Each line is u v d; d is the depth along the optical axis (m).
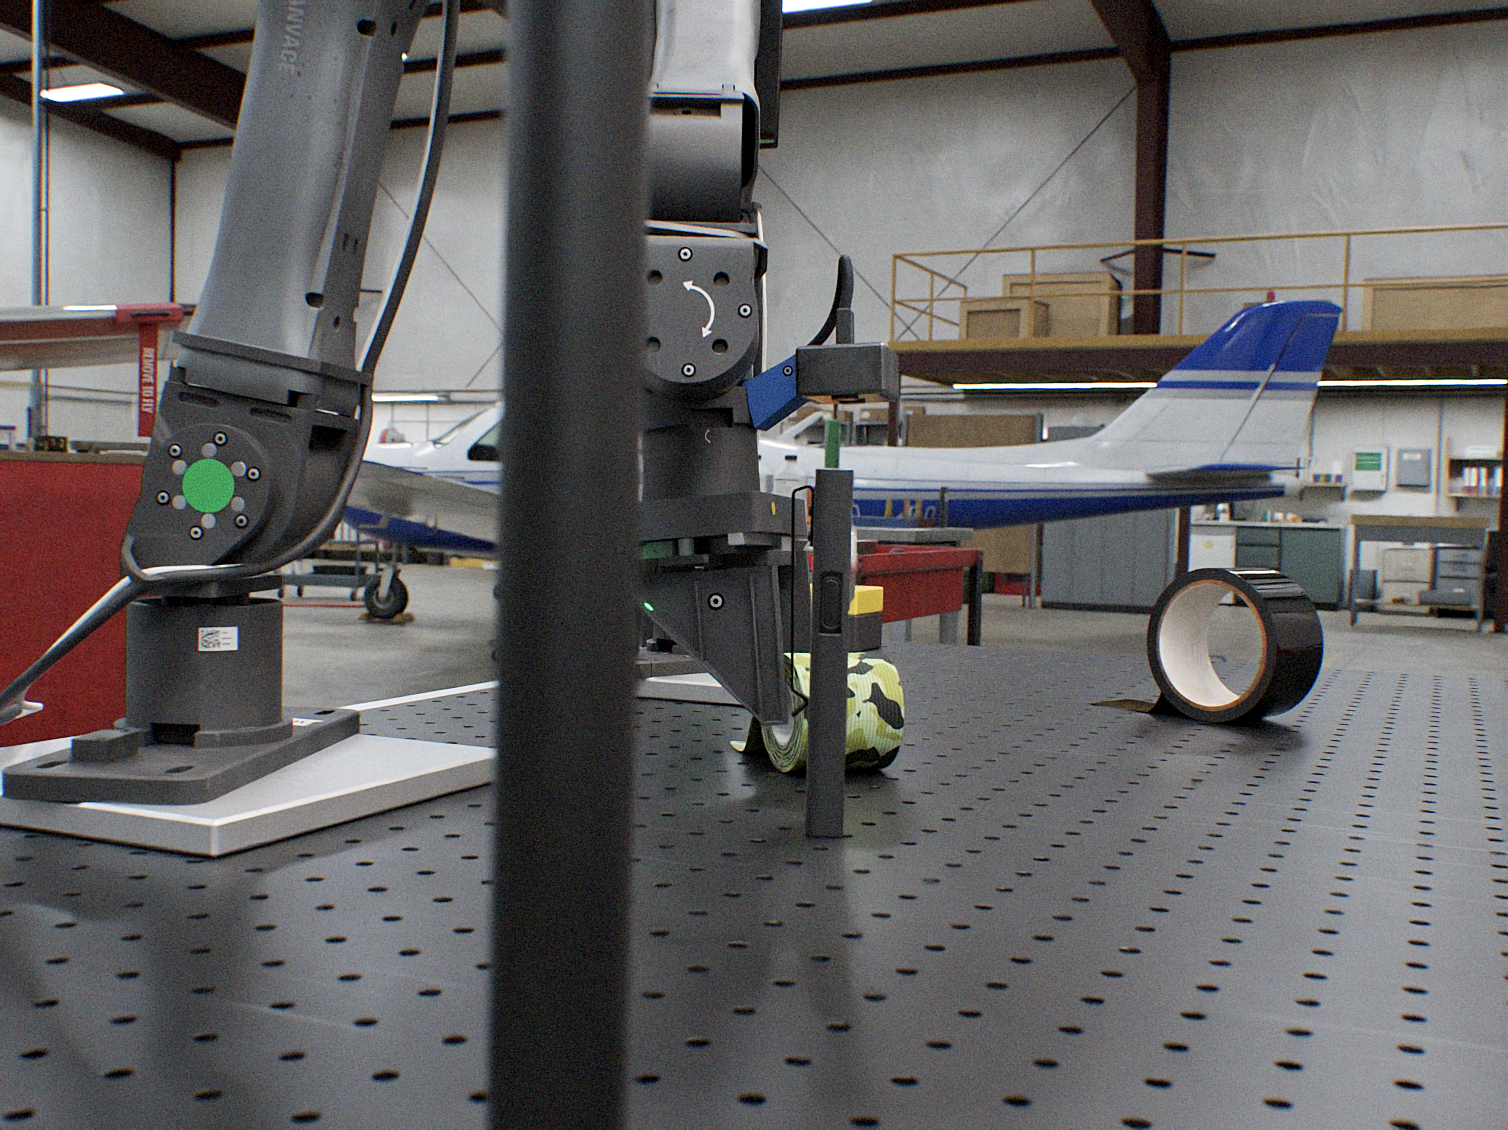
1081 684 1.128
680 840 0.575
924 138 19.637
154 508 0.601
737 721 0.891
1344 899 0.512
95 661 4.961
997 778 0.725
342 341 0.635
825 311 20.275
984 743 0.832
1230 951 0.447
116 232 24.132
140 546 0.602
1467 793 0.718
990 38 18.480
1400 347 14.168
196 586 0.601
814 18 18.077
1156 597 15.141
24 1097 0.318
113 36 19.443
